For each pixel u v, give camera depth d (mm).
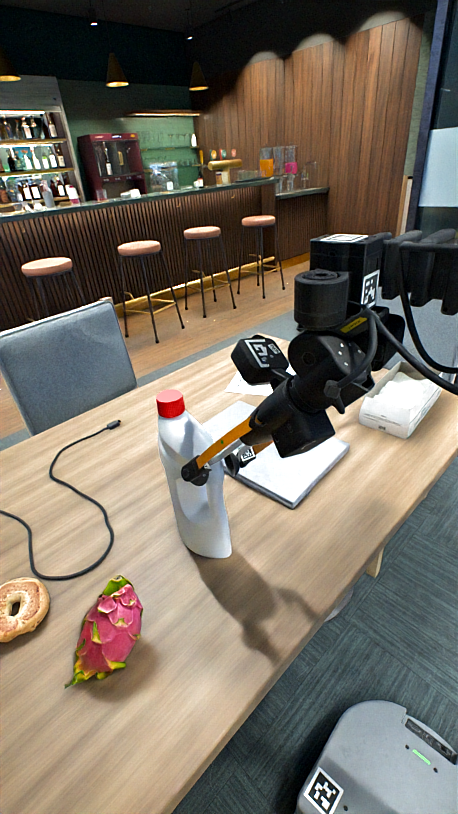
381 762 856
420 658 1168
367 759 862
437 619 1260
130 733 456
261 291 4535
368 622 1269
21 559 678
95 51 5236
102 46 5272
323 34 4615
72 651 540
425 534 1538
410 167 4549
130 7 4854
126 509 759
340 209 5354
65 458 911
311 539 666
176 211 4147
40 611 567
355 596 1346
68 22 4932
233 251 4892
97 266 3753
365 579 1397
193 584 612
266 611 566
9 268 3247
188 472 516
